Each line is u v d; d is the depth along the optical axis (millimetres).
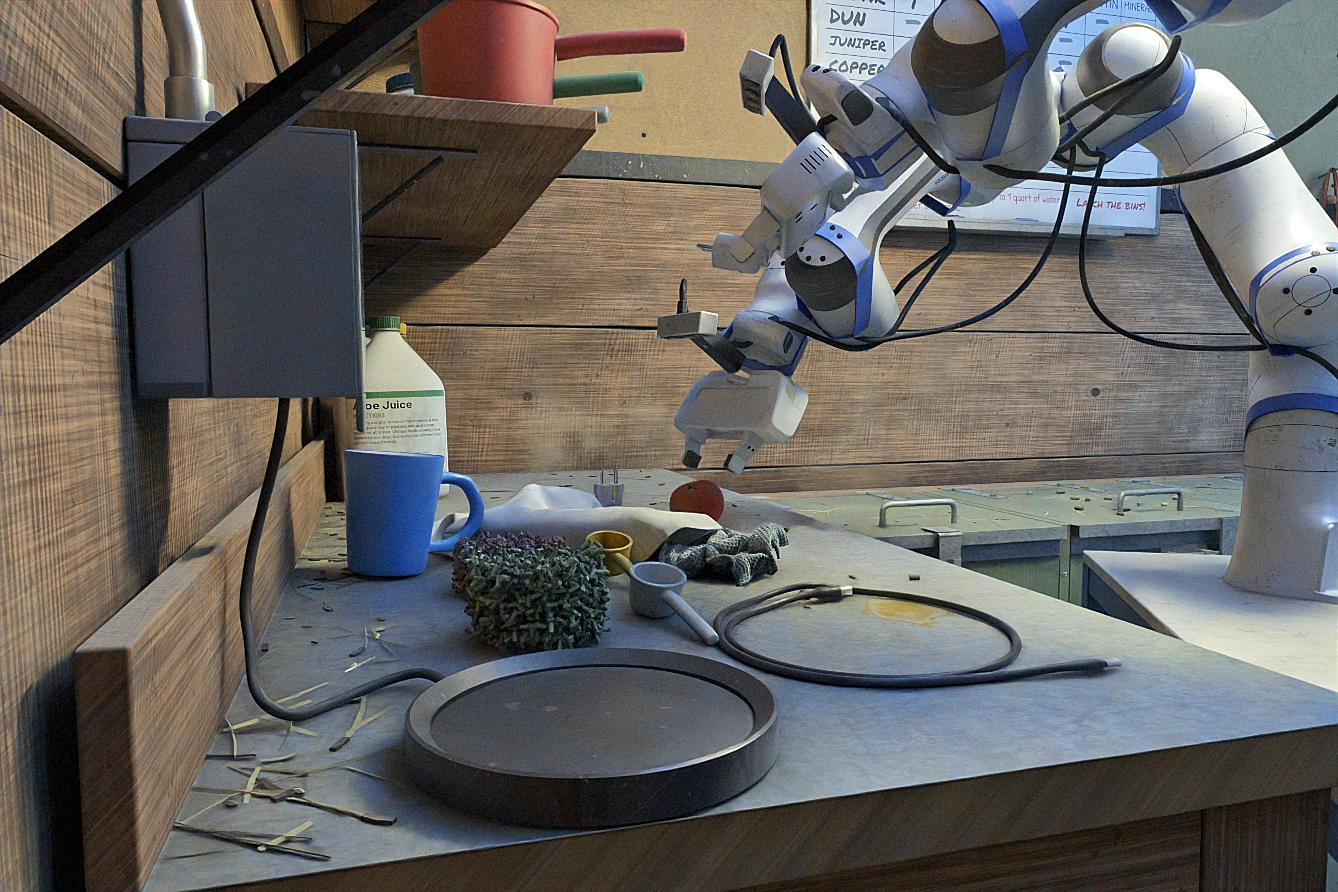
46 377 348
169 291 464
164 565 522
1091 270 2151
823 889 432
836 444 1994
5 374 311
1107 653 620
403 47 1587
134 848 333
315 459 1199
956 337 2059
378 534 836
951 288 2049
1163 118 1079
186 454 587
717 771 400
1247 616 971
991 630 677
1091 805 454
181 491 570
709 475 1916
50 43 356
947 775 432
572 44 954
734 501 1367
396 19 181
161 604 387
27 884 318
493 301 1767
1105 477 2201
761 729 428
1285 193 1045
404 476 835
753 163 1893
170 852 365
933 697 537
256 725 493
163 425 529
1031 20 716
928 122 845
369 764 447
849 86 814
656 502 1364
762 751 426
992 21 716
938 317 2044
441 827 384
